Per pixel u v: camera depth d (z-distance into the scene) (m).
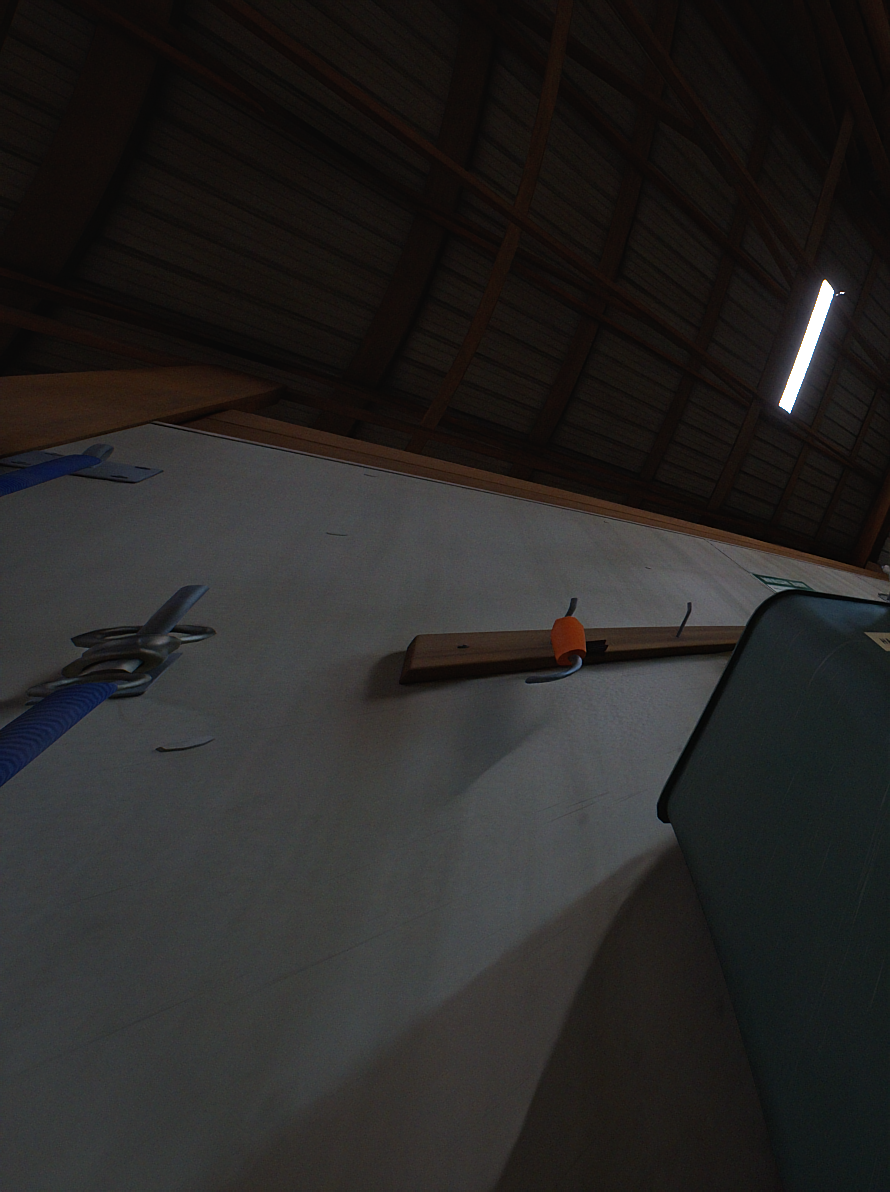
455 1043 0.269
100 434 0.883
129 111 2.393
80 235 2.389
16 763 0.317
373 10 2.630
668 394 3.395
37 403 0.907
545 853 0.351
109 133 2.383
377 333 2.701
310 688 0.450
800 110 3.577
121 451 0.847
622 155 3.087
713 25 3.222
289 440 1.212
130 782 0.357
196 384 1.360
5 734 0.331
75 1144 0.239
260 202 2.545
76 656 0.444
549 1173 0.246
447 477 1.344
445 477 1.337
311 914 0.303
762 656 0.349
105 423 0.906
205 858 0.322
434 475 1.319
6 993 0.271
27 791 0.346
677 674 0.620
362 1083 0.256
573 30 2.942
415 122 2.702
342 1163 0.239
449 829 0.354
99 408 0.968
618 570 0.979
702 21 3.242
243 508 0.762
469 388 2.898
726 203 3.432
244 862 0.322
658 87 3.122
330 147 2.409
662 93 3.149
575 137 2.975
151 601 0.521
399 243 2.727
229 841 0.331
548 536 1.061
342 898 0.311
